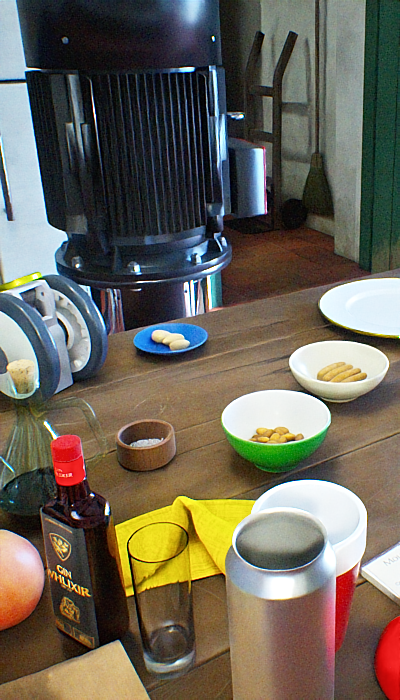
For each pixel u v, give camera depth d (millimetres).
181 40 1483
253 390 934
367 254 3747
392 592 586
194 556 634
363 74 3542
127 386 947
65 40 1429
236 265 3906
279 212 4546
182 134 1588
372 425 849
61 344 921
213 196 1701
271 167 4893
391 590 588
